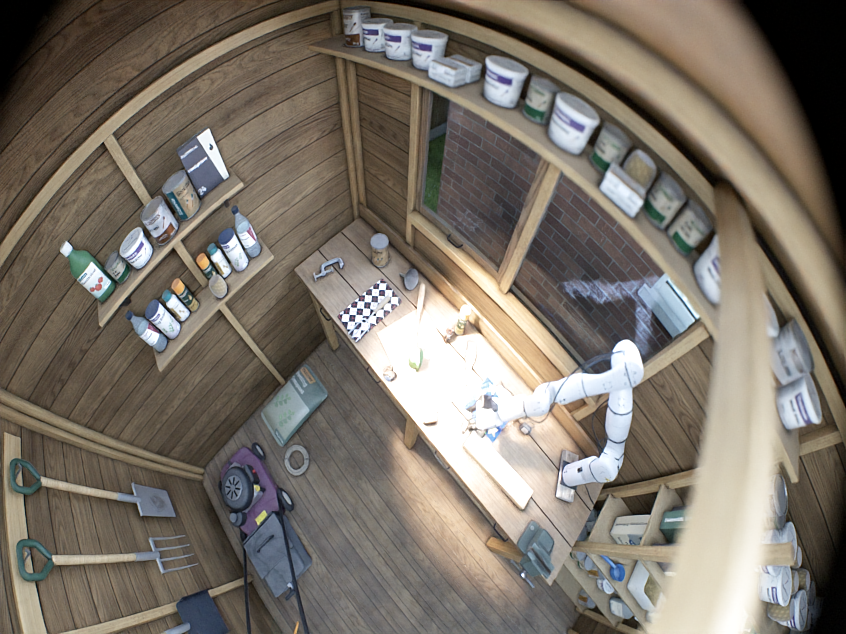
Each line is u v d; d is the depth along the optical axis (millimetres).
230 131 837
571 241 1633
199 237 1015
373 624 1673
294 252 1542
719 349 173
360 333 1406
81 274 573
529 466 1194
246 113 837
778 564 235
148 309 914
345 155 1358
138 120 540
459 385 1319
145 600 816
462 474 1186
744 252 172
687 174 360
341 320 1431
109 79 387
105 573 689
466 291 1398
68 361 713
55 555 453
